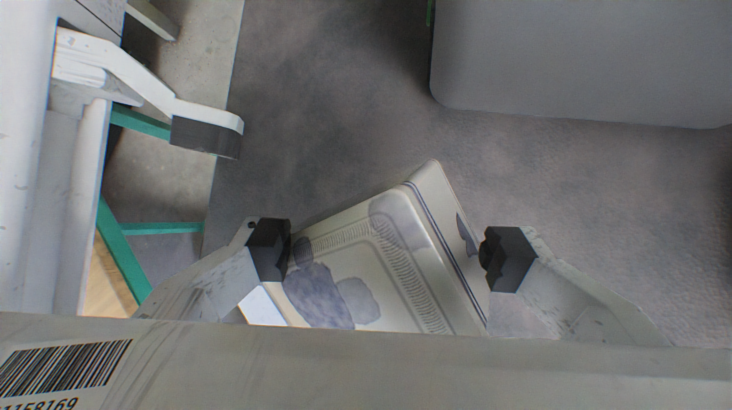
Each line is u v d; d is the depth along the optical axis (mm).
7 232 71
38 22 68
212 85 1266
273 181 230
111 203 1357
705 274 167
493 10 98
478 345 51
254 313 896
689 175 171
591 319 64
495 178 194
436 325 82
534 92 148
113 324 54
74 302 99
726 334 164
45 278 92
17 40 66
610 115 158
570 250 183
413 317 83
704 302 167
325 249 90
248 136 237
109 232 341
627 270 176
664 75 117
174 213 1277
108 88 79
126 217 1334
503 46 116
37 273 89
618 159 179
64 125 89
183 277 73
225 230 238
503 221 192
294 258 100
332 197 219
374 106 215
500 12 98
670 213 172
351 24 222
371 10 219
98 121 95
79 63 75
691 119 148
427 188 91
